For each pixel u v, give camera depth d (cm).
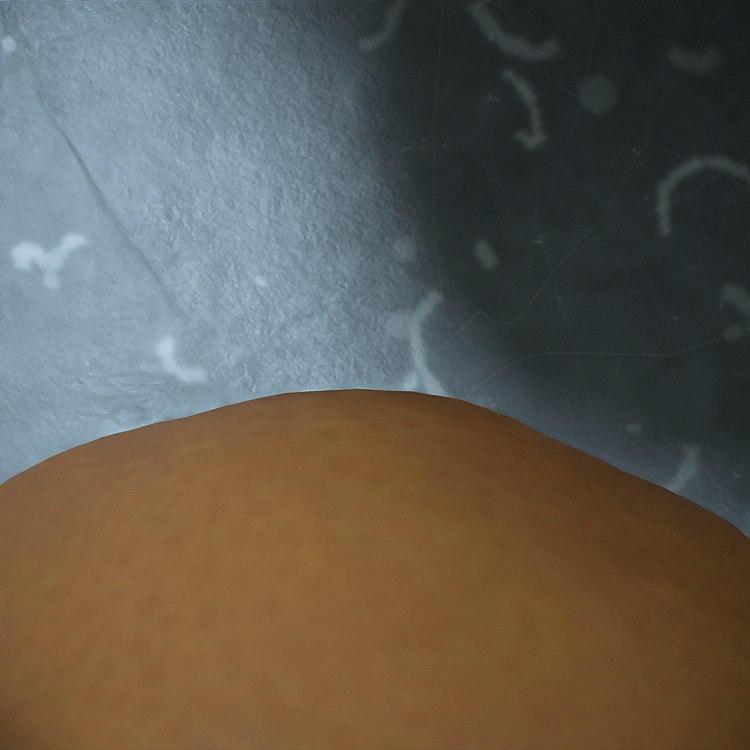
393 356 14.7
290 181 14.2
